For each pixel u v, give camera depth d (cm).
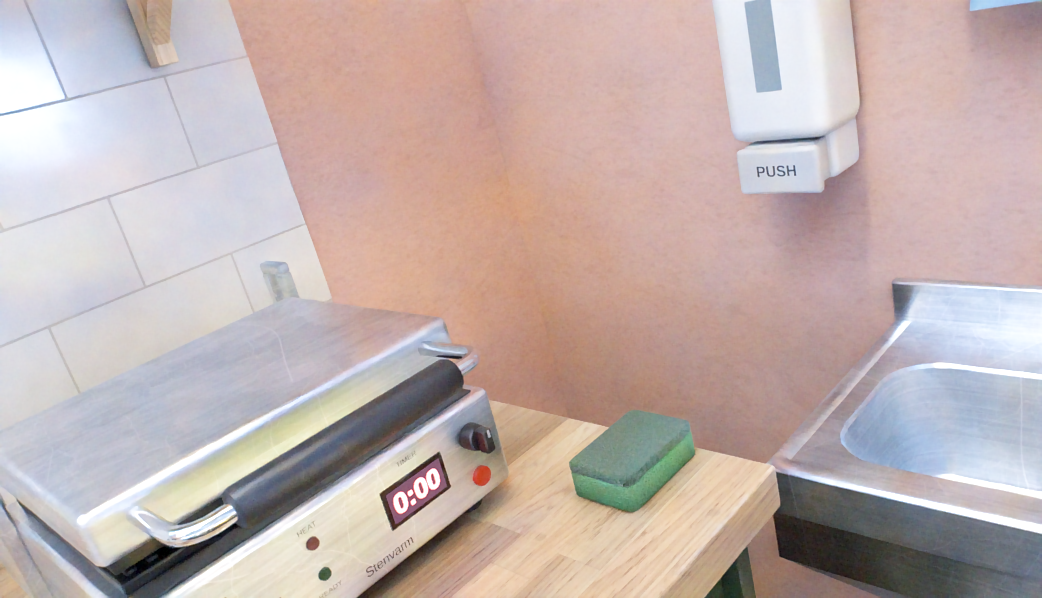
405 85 109.2
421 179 112.3
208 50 88.8
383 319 67.8
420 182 112.2
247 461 54.0
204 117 89.1
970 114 78.4
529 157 119.4
